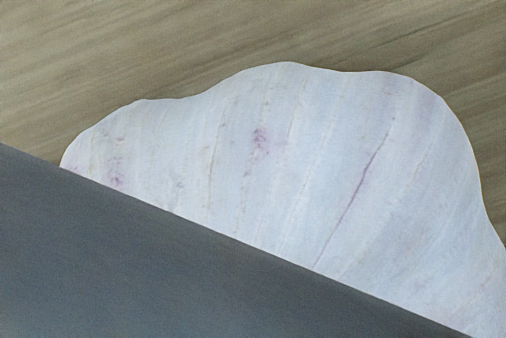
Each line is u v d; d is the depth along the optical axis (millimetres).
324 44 164
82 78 169
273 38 164
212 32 165
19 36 167
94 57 168
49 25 166
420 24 162
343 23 163
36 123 172
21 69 169
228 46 165
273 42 165
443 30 162
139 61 167
